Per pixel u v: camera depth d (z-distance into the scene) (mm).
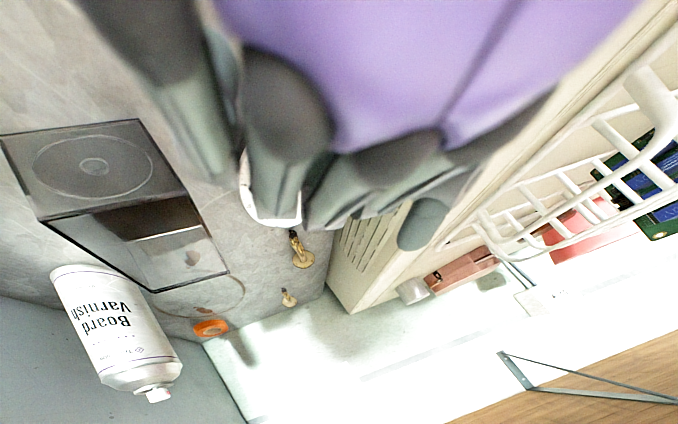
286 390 486
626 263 506
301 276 356
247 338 508
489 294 505
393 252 217
